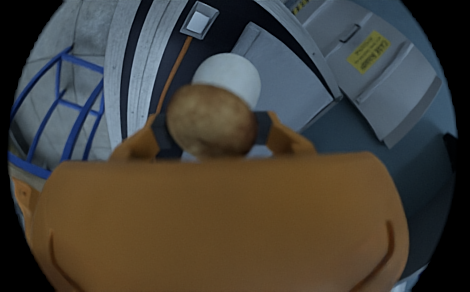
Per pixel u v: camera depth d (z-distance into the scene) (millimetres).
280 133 70
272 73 221
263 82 237
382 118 269
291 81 246
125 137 258
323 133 508
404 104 179
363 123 358
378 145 305
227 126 55
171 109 58
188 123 56
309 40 173
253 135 64
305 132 582
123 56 122
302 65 212
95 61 396
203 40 153
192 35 138
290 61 201
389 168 259
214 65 72
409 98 152
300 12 420
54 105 273
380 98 262
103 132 854
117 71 136
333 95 337
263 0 107
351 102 380
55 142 552
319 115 418
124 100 185
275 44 168
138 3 67
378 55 214
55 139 534
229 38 159
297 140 62
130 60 134
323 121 508
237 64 75
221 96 52
